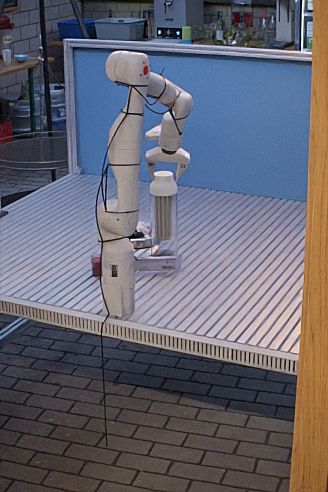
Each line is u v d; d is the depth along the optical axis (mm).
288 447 3127
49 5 7822
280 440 3171
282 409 3375
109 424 3295
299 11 6760
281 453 3091
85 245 3063
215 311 2560
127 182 2393
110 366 3727
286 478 2952
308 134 3385
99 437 3211
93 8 8277
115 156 2376
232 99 3476
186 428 3263
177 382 3591
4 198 4593
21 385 3575
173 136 2691
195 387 3550
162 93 2494
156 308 2569
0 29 6636
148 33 8113
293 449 1539
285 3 7215
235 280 2780
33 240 3112
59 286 2727
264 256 2941
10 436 3214
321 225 1363
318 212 1358
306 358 1451
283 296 2641
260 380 3594
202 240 3091
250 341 2363
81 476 2983
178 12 7380
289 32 7284
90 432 3243
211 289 2692
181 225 3239
